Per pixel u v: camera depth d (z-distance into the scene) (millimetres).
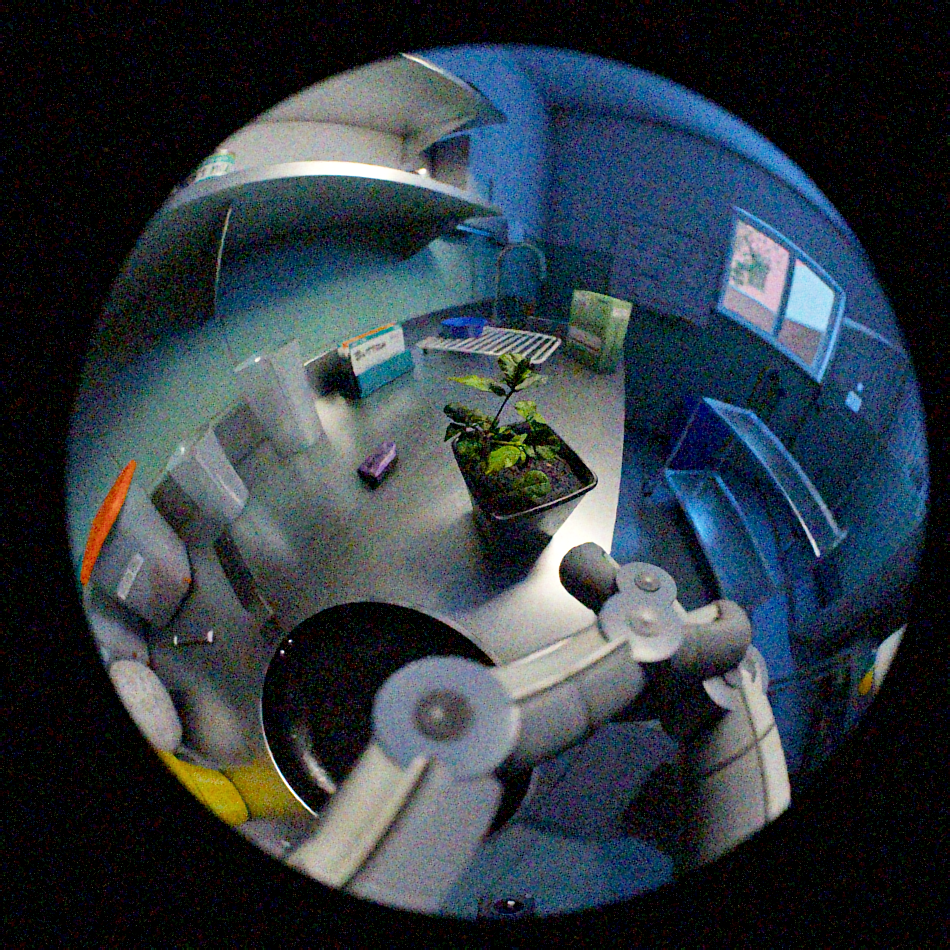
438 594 198
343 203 169
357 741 98
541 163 657
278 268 225
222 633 121
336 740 93
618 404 445
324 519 241
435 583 205
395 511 256
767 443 742
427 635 163
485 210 338
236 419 275
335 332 430
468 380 160
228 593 154
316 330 383
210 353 186
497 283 814
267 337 285
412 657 155
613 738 440
